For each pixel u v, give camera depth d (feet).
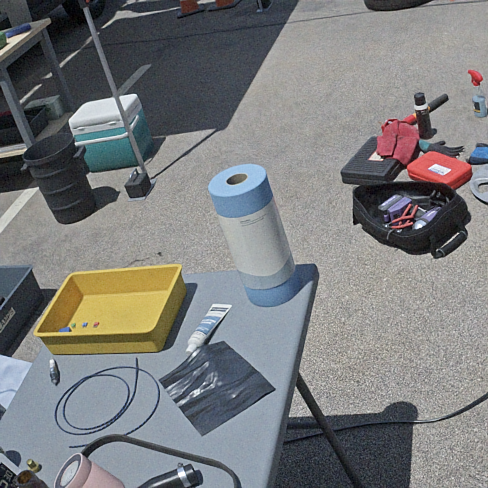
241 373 4.295
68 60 20.027
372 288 8.663
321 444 6.717
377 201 9.948
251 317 4.761
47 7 21.052
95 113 12.466
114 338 4.545
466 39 15.172
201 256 9.911
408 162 10.920
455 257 8.886
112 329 4.867
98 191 12.248
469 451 6.336
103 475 3.557
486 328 7.709
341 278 8.940
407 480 6.179
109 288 5.202
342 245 9.545
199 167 12.287
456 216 9.190
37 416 4.211
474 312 7.966
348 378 7.437
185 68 17.005
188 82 16.101
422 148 11.204
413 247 8.976
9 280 9.617
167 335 4.699
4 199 12.754
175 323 4.837
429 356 7.507
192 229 10.573
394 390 7.176
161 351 4.603
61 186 11.027
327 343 7.963
